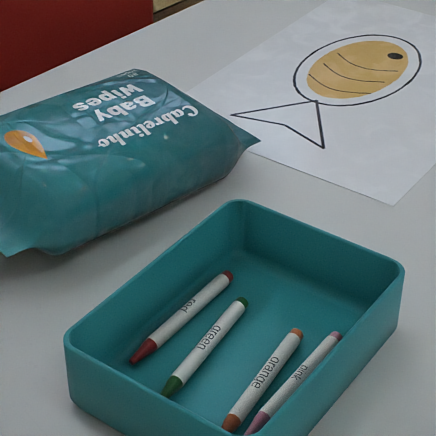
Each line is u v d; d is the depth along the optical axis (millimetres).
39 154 604
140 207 625
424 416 513
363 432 504
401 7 931
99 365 479
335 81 811
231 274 590
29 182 585
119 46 863
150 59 843
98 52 853
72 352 488
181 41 871
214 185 687
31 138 618
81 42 1058
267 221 590
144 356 537
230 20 907
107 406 493
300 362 541
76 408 516
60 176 589
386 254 624
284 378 531
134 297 538
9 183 593
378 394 526
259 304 580
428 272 610
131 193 612
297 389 467
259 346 551
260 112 769
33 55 1023
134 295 538
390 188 684
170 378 519
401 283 537
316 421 498
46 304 583
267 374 521
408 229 646
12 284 598
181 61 840
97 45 1074
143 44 866
